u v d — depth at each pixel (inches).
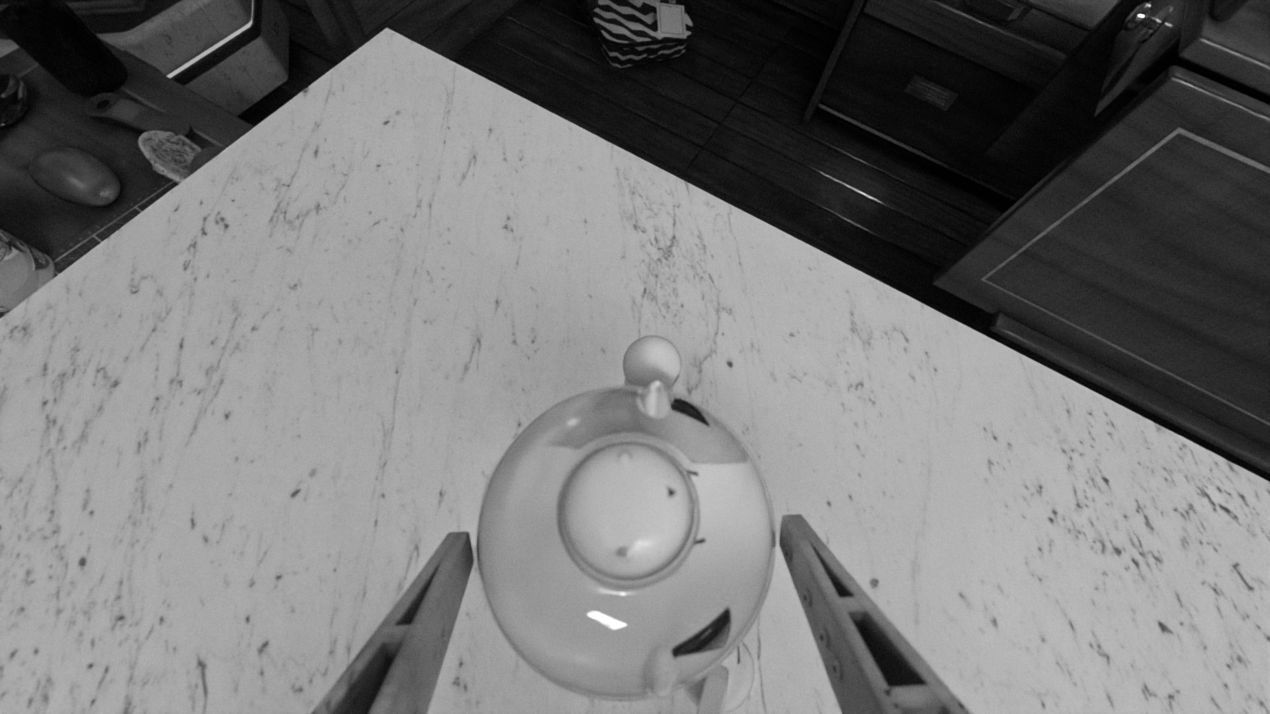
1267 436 27.76
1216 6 17.89
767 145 53.47
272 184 11.90
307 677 8.26
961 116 47.31
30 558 8.54
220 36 42.25
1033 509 10.58
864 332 11.88
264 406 9.89
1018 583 9.95
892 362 11.63
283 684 8.19
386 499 9.44
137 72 25.52
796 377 11.25
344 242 11.48
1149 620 9.92
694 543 3.25
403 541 9.19
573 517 2.66
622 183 12.92
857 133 55.44
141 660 8.14
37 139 23.42
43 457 9.16
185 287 10.69
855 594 3.19
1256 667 9.76
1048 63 40.22
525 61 54.85
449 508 9.48
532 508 3.35
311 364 10.30
